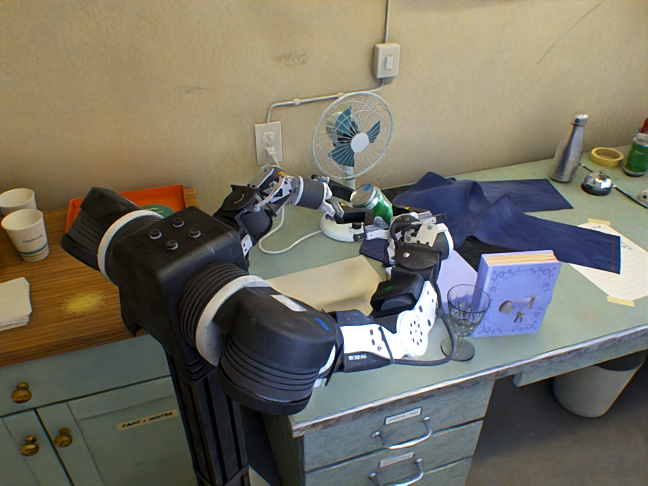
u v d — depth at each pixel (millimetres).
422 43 1405
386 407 1002
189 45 1226
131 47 1190
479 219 1407
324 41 1320
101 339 1004
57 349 985
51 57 1151
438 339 1113
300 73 1346
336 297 1217
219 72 1281
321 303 1201
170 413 1203
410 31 1376
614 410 1874
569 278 1270
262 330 490
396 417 1055
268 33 1266
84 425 1140
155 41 1198
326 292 1231
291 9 1252
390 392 1004
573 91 1656
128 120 1278
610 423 1832
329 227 1402
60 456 1162
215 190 1457
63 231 1256
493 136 1656
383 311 752
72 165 1296
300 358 495
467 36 1435
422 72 1453
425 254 791
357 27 1326
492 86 1551
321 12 1278
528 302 1065
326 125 1313
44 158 1266
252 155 1433
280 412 509
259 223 958
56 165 1284
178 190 1370
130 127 1289
